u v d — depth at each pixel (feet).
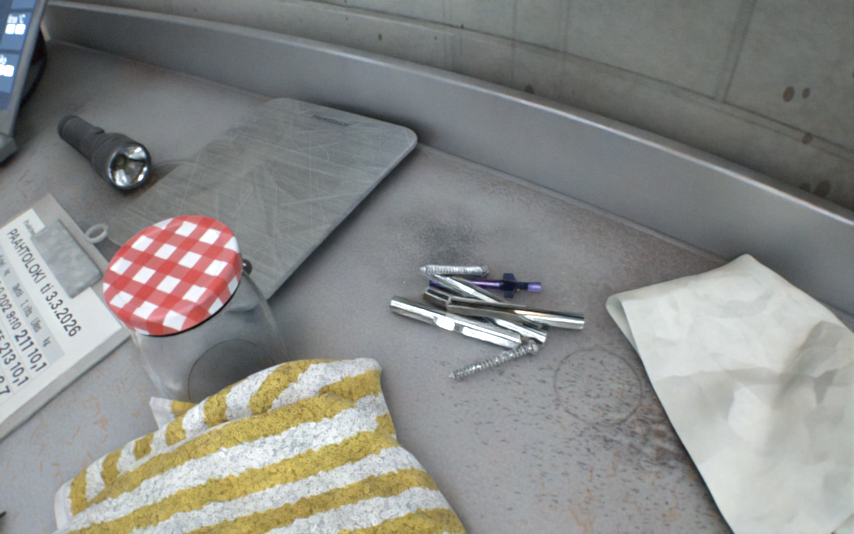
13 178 1.520
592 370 0.983
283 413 0.710
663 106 1.106
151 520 0.635
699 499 0.796
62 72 2.104
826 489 0.655
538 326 1.027
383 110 1.493
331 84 1.539
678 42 0.992
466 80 1.293
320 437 0.710
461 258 1.192
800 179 1.011
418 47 1.381
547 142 1.256
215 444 0.690
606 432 0.894
